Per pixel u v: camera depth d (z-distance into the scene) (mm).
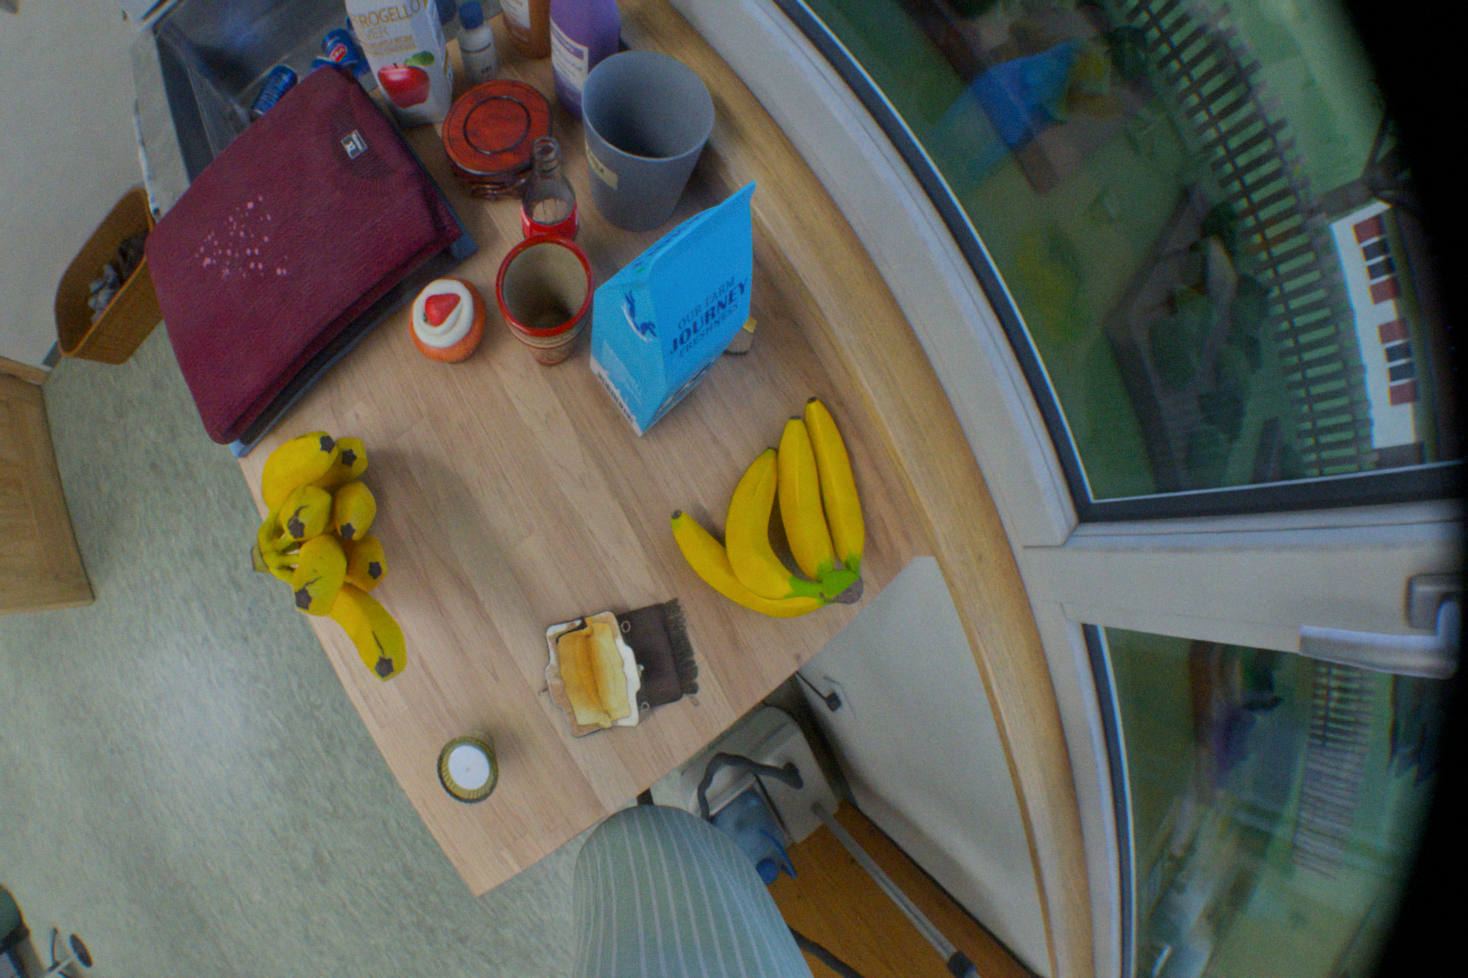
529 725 488
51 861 1350
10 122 642
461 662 490
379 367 500
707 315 302
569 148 507
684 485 495
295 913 1356
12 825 1353
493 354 500
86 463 1406
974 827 619
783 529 494
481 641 491
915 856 969
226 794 1369
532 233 407
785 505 471
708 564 461
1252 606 136
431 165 507
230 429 432
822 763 1371
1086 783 385
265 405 441
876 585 492
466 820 485
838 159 368
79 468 1406
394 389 499
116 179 1123
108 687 1380
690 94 398
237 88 765
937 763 679
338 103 420
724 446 496
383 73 414
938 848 806
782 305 501
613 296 317
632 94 426
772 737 1208
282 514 337
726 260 276
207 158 604
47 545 1231
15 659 1381
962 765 597
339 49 720
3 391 1174
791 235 430
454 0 522
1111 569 273
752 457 496
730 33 377
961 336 347
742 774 1219
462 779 434
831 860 1188
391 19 352
